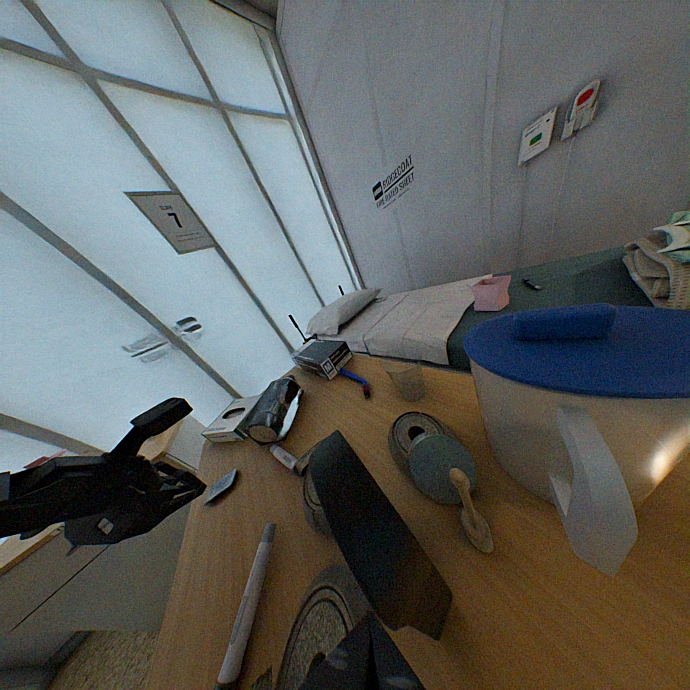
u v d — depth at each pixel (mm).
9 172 790
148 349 1006
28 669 929
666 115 728
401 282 1752
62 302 850
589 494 83
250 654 173
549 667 123
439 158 1092
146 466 227
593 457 83
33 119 819
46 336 835
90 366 901
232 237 1221
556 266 657
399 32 981
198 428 1074
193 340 1120
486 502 177
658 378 83
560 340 114
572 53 760
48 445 864
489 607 140
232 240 1221
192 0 1099
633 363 90
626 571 136
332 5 1101
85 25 898
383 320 938
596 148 810
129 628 760
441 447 185
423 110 1042
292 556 207
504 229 1077
